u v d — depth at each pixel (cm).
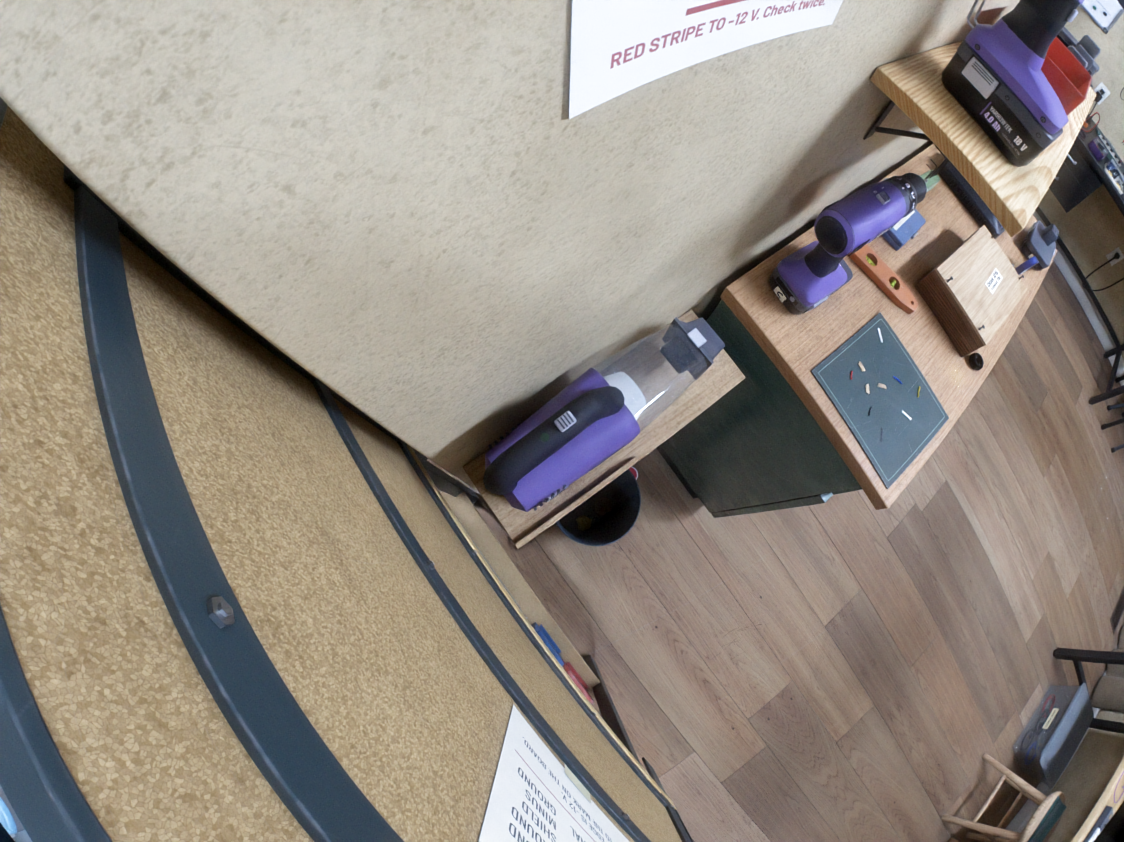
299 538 17.4
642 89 20.8
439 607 29.4
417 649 21.2
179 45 7.5
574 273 35.5
